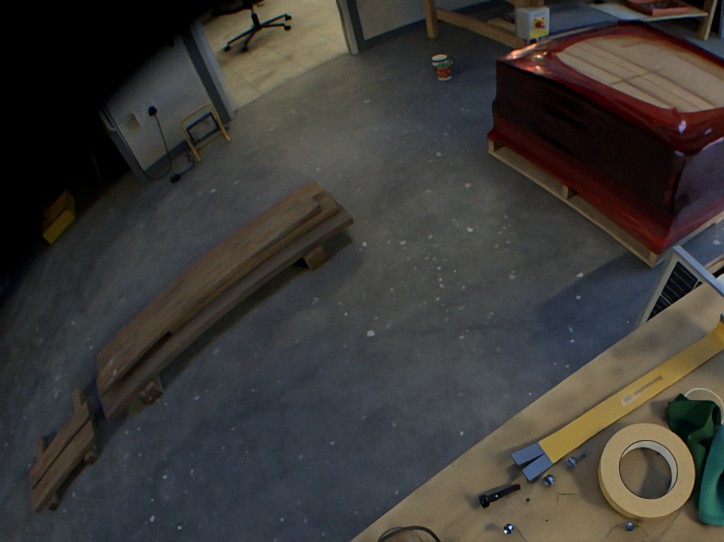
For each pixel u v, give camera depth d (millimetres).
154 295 1683
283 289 1658
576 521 668
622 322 1611
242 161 1907
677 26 2350
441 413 1521
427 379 1551
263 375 1561
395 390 1542
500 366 1563
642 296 1641
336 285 1655
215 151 1958
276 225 1518
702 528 666
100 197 1957
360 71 2116
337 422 1514
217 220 1787
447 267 1669
